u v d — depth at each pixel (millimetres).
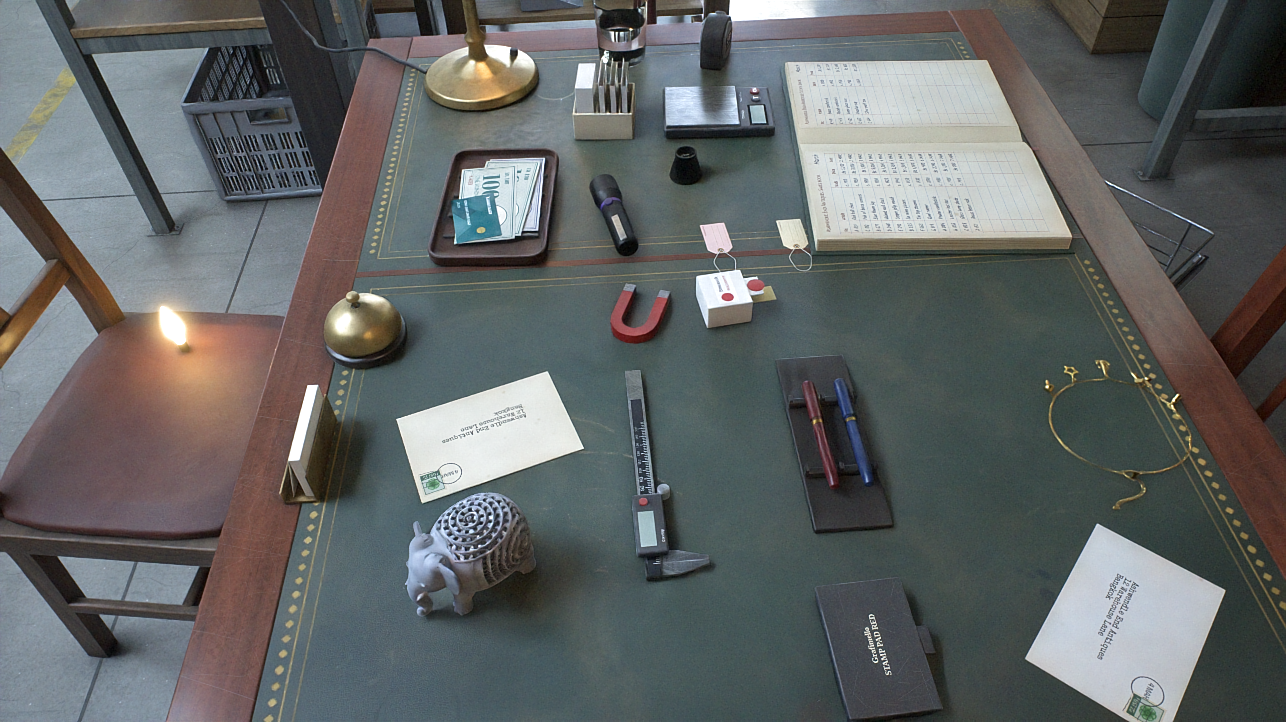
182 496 1247
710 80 1355
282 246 2326
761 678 736
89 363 1424
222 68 2506
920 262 1071
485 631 769
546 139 1261
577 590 793
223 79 2505
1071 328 992
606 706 724
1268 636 748
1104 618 762
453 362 980
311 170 2406
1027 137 1237
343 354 964
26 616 1638
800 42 1425
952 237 1070
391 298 1051
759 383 950
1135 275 1046
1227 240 2254
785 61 1387
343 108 1835
